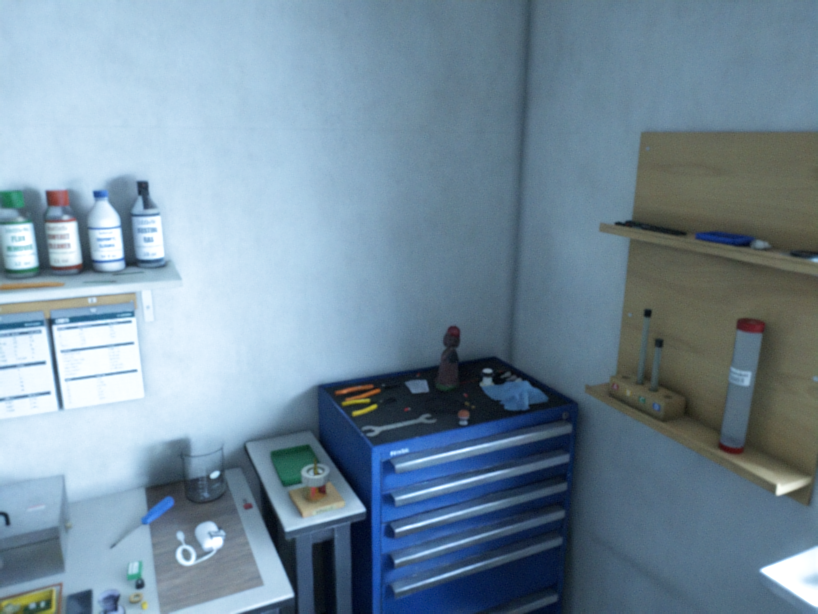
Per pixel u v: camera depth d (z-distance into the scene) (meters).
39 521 1.400
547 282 1.994
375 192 1.854
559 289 1.943
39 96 1.439
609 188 1.704
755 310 1.337
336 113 1.747
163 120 1.562
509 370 2.022
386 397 1.841
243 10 1.581
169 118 1.567
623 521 1.793
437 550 1.649
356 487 1.663
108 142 1.522
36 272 1.447
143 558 1.467
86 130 1.496
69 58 1.446
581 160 1.792
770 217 1.284
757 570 1.412
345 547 1.572
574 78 1.782
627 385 1.583
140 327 1.658
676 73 1.468
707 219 1.421
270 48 1.630
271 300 1.796
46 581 1.389
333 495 1.557
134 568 1.409
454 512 1.651
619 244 1.692
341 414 1.715
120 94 1.508
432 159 1.909
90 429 1.666
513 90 1.972
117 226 1.494
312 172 1.758
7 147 1.436
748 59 1.303
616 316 1.731
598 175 1.737
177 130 1.582
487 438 1.666
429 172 1.915
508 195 2.059
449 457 1.590
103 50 1.471
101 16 1.453
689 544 1.582
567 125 1.830
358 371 1.976
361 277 1.901
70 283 1.385
